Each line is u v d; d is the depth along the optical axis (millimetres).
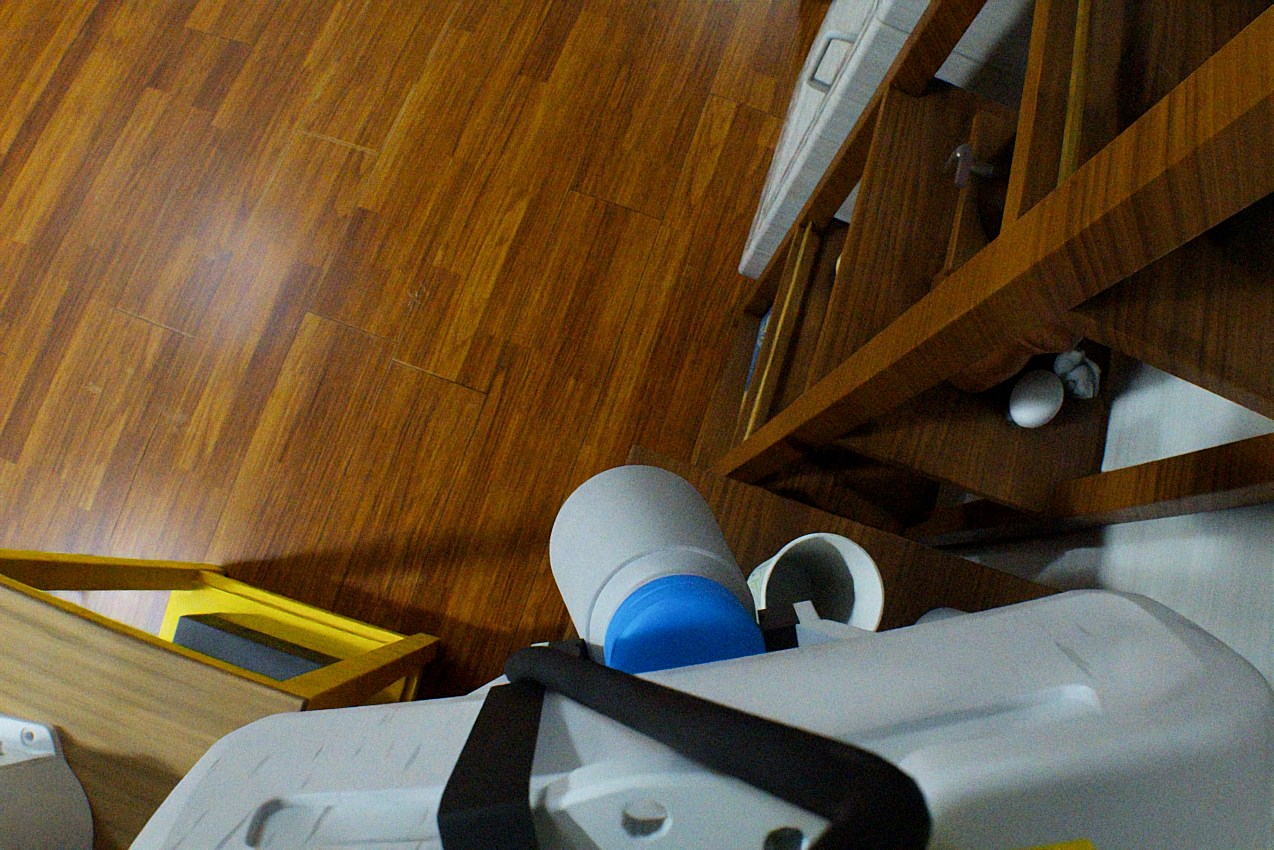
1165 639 118
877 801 57
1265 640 435
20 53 1556
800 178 1156
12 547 1335
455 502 1422
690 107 1629
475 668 1363
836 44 1125
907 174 730
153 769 601
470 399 1464
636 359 1503
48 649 614
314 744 150
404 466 1429
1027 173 352
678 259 1552
